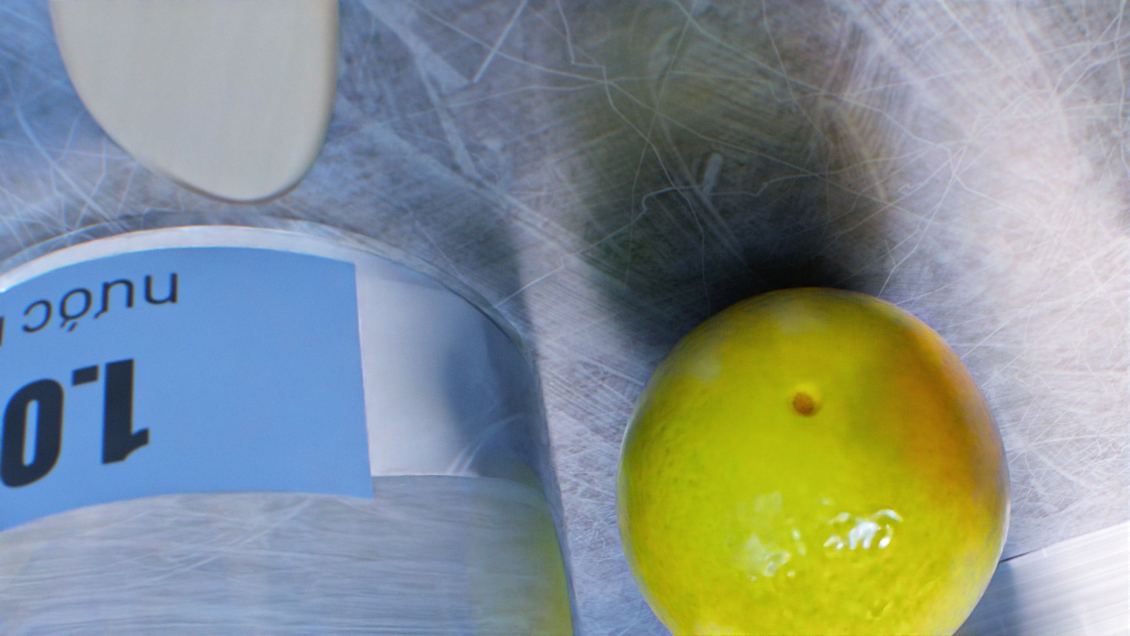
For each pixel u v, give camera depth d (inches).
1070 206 9.68
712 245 9.26
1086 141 9.09
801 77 8.06
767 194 8.92
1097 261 10.35
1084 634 14.38
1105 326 11.19
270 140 6.86
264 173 7.05
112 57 6.19
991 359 11.28
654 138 8.25
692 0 7.38
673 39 7.59
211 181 7.01
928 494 8.35
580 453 11.25
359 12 6.97
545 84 7.69
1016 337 11.06
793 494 8.16
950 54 8.13
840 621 8.57
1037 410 12.19
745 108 8.19
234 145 6.84
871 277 9.95
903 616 8.69
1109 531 14.75
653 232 9.02
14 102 6.96
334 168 7.90
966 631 14.77
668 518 8.59
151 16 6.04
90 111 6.50
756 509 8.22
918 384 8.47
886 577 8.42
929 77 8.27
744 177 8.73
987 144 8.92
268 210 8.08
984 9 7.86
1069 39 8.21
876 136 8.64
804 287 9.10
